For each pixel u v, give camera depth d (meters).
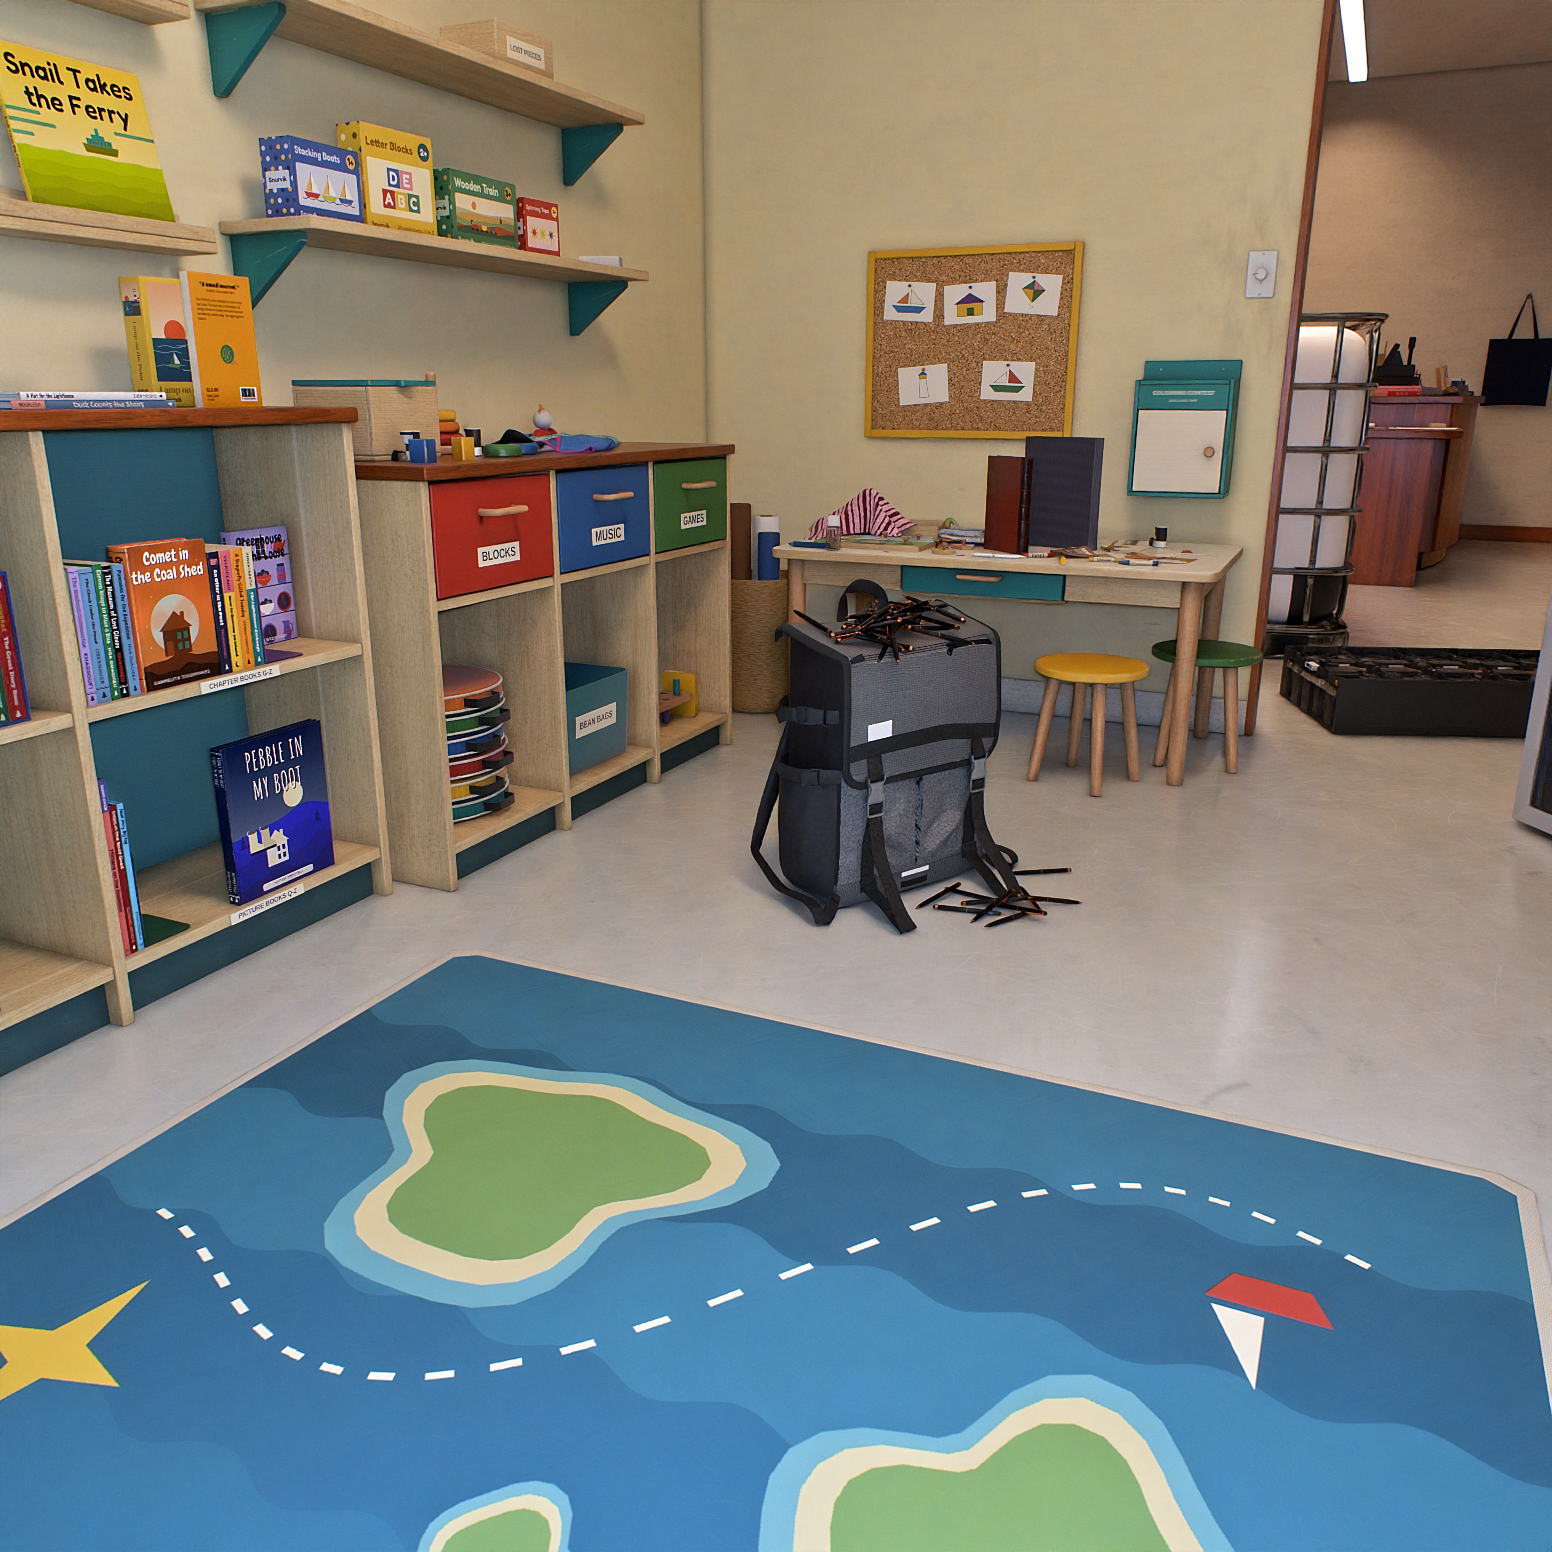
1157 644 3.297
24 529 1.726
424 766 2.388
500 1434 1.162
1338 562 4.530
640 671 3.061
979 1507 1.087
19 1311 1.318
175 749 2.315
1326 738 3.544
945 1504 1.090
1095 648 3.695
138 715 2.236
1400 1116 1.685
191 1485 1.108
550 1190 1.520
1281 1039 1.886
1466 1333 1.289
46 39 1.967
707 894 2.432
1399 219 8.158
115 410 1.767
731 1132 1.639
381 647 2.358
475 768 2.552
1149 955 2.169
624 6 3.350
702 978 2.082
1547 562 7.299
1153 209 3.336
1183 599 2.984
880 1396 1.207
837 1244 1.423
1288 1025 1.928
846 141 3.625
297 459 2.237
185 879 2.232
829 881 2.333
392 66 2.567
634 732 3.114
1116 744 3.481
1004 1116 1.676
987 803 2.977
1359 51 7.137
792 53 3.626
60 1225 1.455
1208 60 3.196
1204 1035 1.898
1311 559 4.493
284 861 2.195
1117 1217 1.470
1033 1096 1.724
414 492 2.234
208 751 2.383
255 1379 1.227
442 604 2.319
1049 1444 1.152
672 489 3.015
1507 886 2.476
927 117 3.516
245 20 2.182
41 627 1.763
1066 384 3.524
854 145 3.619
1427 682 3.526
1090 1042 1.877
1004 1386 1.220
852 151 3.625
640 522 2.901
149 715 2.256
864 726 2.251
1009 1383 1.223
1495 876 2.528
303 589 2.309
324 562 2.271
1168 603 3.010
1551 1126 1.663
